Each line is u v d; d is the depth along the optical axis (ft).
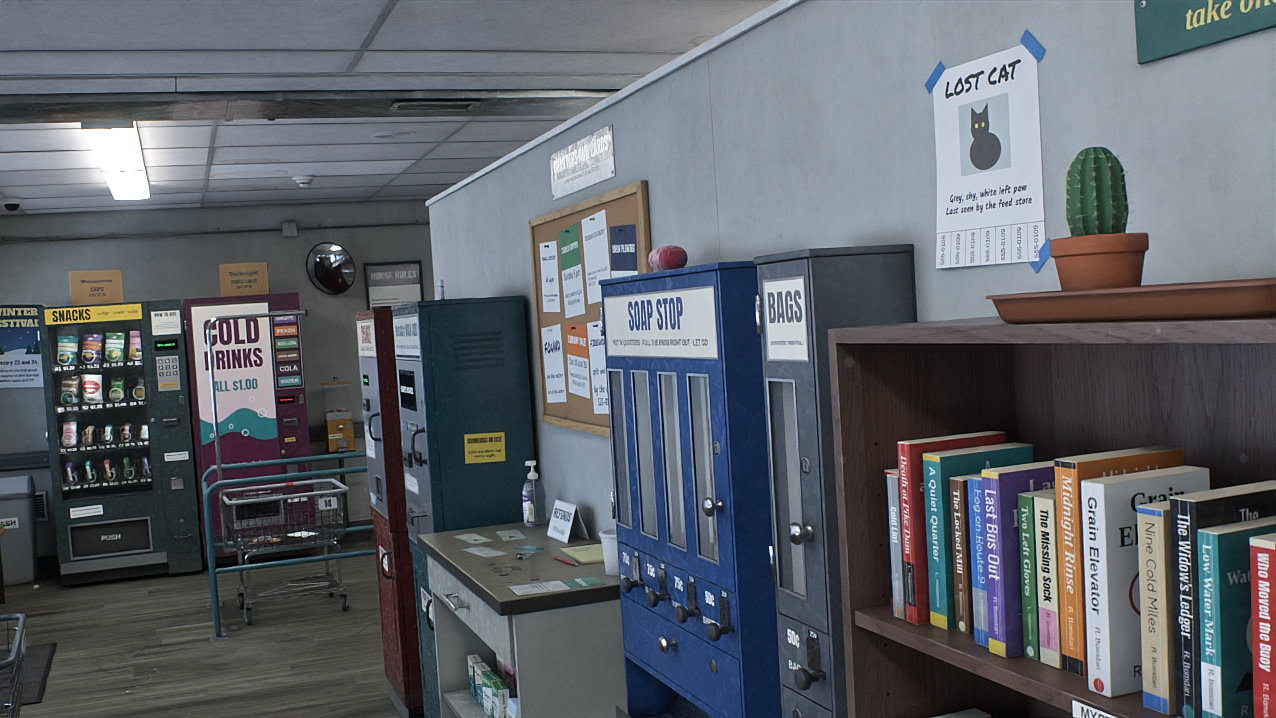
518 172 12.000
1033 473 3.998
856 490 4.739
